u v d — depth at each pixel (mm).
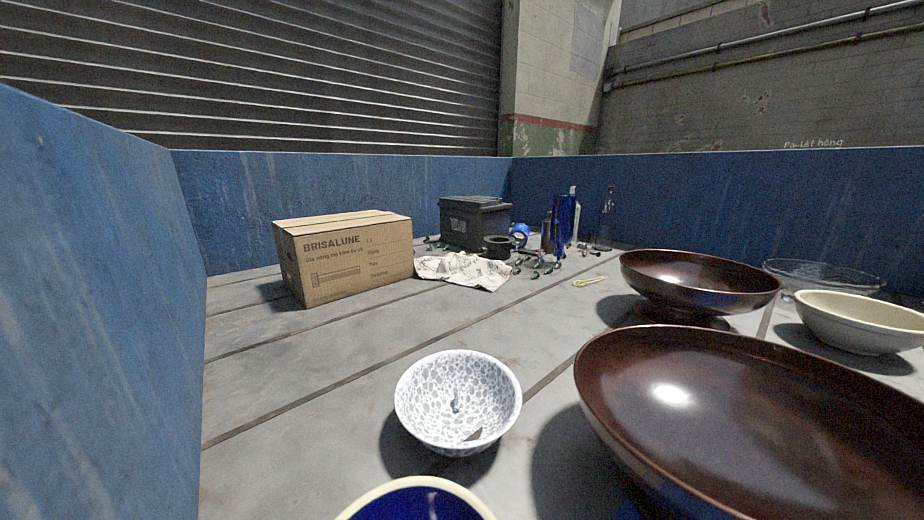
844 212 767
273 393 414
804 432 276
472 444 274
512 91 2205
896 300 691
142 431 200
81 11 1016
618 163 1168
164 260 386
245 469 311
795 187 824
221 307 667
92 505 133
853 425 258
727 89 2286
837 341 501
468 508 219
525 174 1528
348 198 1064
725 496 242
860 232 754
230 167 828
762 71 2129
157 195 447
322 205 1012
